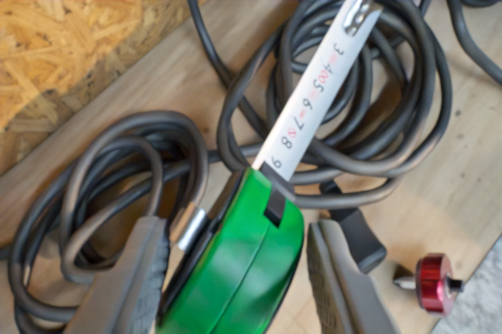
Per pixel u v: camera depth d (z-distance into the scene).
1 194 0.364
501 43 0.392
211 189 0.355
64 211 0.315
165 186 0.359
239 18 0.422
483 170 0.348
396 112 0.348
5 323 0.324
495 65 0.353
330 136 0.367
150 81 0.400
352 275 0.121
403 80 0.369
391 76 0.386
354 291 0.114
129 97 0.394
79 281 0.293
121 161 0.370
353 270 0.124
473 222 0.333
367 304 0.110
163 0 0.392
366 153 0.311
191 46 0.412
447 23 0.404
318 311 0.130
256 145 0.341
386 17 0.369
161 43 0.415
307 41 0.395
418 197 0.342
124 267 0.120
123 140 0.329
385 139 0.317
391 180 0.318
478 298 0.311
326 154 0.300
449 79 0.345
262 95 0.387
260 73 0.396
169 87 0.396
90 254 0.325
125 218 0.350
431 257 0.293
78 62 0.363
